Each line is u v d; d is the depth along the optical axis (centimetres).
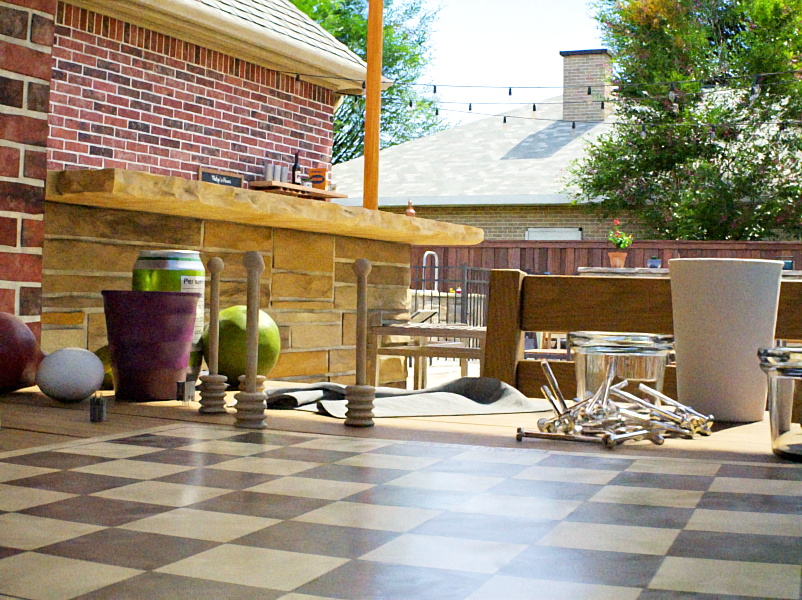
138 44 794.7
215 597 27.9
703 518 39.7
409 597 28.5
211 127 878.3
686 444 67.6
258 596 28.1
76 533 34.5
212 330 79.9
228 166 900.0
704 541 35.7
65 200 262.3
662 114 1888.3
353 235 390.4
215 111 881.9
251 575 30.3
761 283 79.9
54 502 39.4
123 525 36.1
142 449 54.1
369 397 74.1
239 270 334.9
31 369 86.6
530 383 137.6
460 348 428.3
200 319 101.3
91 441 56.1
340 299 389.8
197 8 786.0
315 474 48.4
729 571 31.6
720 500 43.4
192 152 857.5
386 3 3658.5
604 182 1912.7
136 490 42.7
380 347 417.1
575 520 39.3
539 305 138.5
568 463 53.4
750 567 32.0
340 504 41.5
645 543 35.5
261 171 942.5
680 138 1815.1
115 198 254.8
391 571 31.3
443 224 395.0
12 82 236.4
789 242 1656.3
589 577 30.9
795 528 37.7
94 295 279.5
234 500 41.5
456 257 1909.6
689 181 1820.2
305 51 919.0
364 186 430.9
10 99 236.1
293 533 36.0
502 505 42.0
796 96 1716.4
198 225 317.1
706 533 37.0
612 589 29.6
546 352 875.4
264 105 943.6
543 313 138.2
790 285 127.2
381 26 430.9
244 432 62.4
